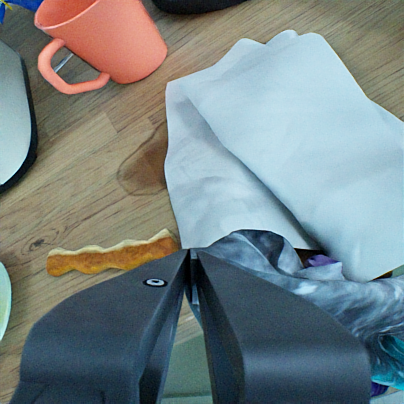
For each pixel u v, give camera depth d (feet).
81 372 0.213
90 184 1.085
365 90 0.799
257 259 0.507
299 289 0.510
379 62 0.814
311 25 0.967
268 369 0.199
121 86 1.243
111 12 0.987
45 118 1.375
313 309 0.253
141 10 1.069
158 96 1.128
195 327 0.792
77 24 0.982
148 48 1.124
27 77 1.545
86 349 0.217
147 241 0.849
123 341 0.219
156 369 0.321
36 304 0.963
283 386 0.195
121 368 0.210
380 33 0.848
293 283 0.502
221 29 1.138
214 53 1.100
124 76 1.181
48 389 0.213
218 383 0.304
